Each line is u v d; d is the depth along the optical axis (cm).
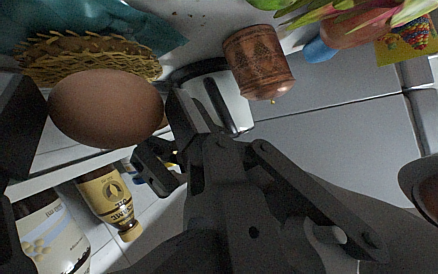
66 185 25.8
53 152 17.7
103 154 21.7
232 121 25.8
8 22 9.5
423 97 38.3
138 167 13.3
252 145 5.8
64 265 17.2
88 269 19.7
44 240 16.6
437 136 39.4
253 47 20.6
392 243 10.0
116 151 23.3
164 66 26.9
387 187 46.5
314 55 32.3
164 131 34.3
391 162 44.4
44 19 9.7
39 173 16.2
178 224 42.2
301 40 31.7
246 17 18.1
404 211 13.2
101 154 21.9
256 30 20.2
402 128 41.4
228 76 30.9
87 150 20.6
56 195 19.6
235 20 18.1
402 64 38.1
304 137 50.5
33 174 15.9
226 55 24.0
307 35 29.6
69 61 11.0
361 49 39.6
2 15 9.1
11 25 9.6
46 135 17.7
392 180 45.6
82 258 18.8
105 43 11.3
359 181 48.7
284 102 49.6
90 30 11.1
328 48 28.7
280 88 21.7
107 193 23.7
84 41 10.7
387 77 39.5
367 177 47.6
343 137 46.7
